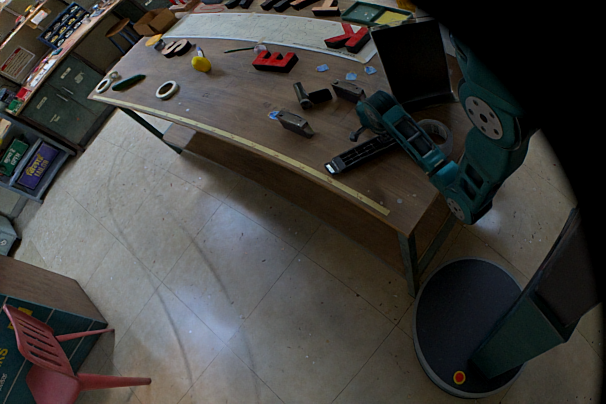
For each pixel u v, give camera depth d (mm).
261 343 1803
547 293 337
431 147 553
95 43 2734
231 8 1235
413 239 931
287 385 1694
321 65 921
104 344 2426
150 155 2522
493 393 967
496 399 1126
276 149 984
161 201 2357
